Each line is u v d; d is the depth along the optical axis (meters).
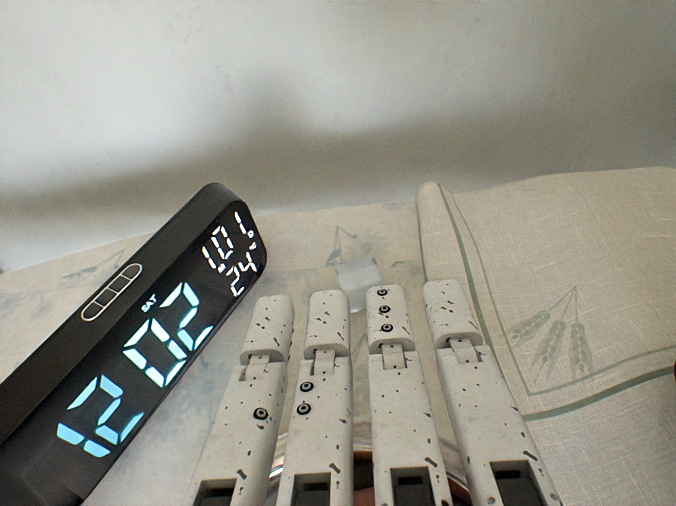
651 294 0.251
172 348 0.246
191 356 0.262
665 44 0.446
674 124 0.516
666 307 0.245
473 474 0.088
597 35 0.440
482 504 0.082
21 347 0.296
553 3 0.418
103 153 0.559
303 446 0.097
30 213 0.643
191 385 0.258
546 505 0.079
